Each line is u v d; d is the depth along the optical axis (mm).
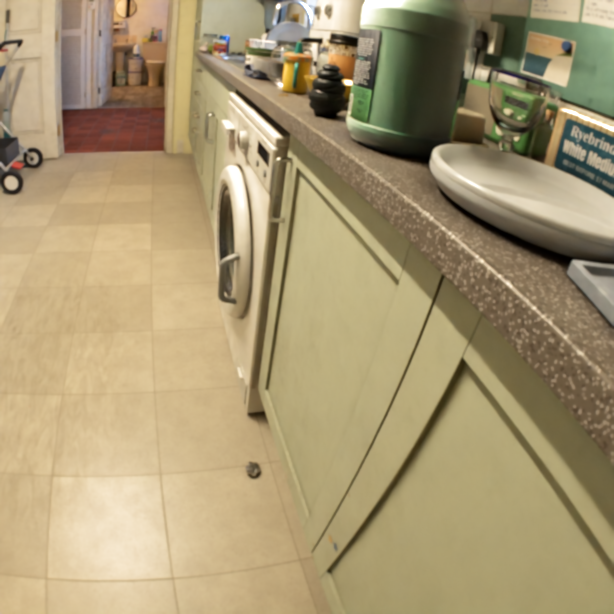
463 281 295
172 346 1433
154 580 704
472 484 304
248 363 1113
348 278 573
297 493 776
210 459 1040
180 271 1869
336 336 615
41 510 800
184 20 2936
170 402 1206
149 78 7097
